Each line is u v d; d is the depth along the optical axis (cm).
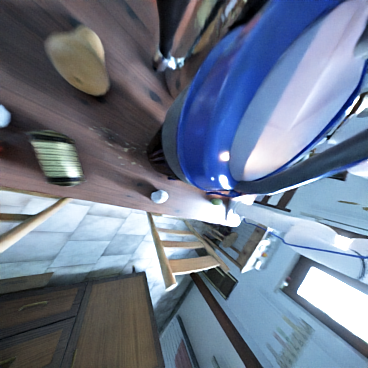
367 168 21.2
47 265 82.0
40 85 16.1
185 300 194.1
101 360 54.8
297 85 5.8
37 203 69.4
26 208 67.6
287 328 108.9
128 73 20.6
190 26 14.7
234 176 10.0
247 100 5.0
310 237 29.2
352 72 6.9
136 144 25.0
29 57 15.0
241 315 135.9
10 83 14.9
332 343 90.7
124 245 110.0
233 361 122.4
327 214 127.6
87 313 69.0
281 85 5.4
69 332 59.5
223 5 11.4
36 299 66.8
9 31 13.8
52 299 69.3
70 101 18.1
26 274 77.3
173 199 35.2
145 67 21.6
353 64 6.5
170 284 27.8
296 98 6.4
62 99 17.6
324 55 5.2
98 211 88.6
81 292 78.3
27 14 14.0
